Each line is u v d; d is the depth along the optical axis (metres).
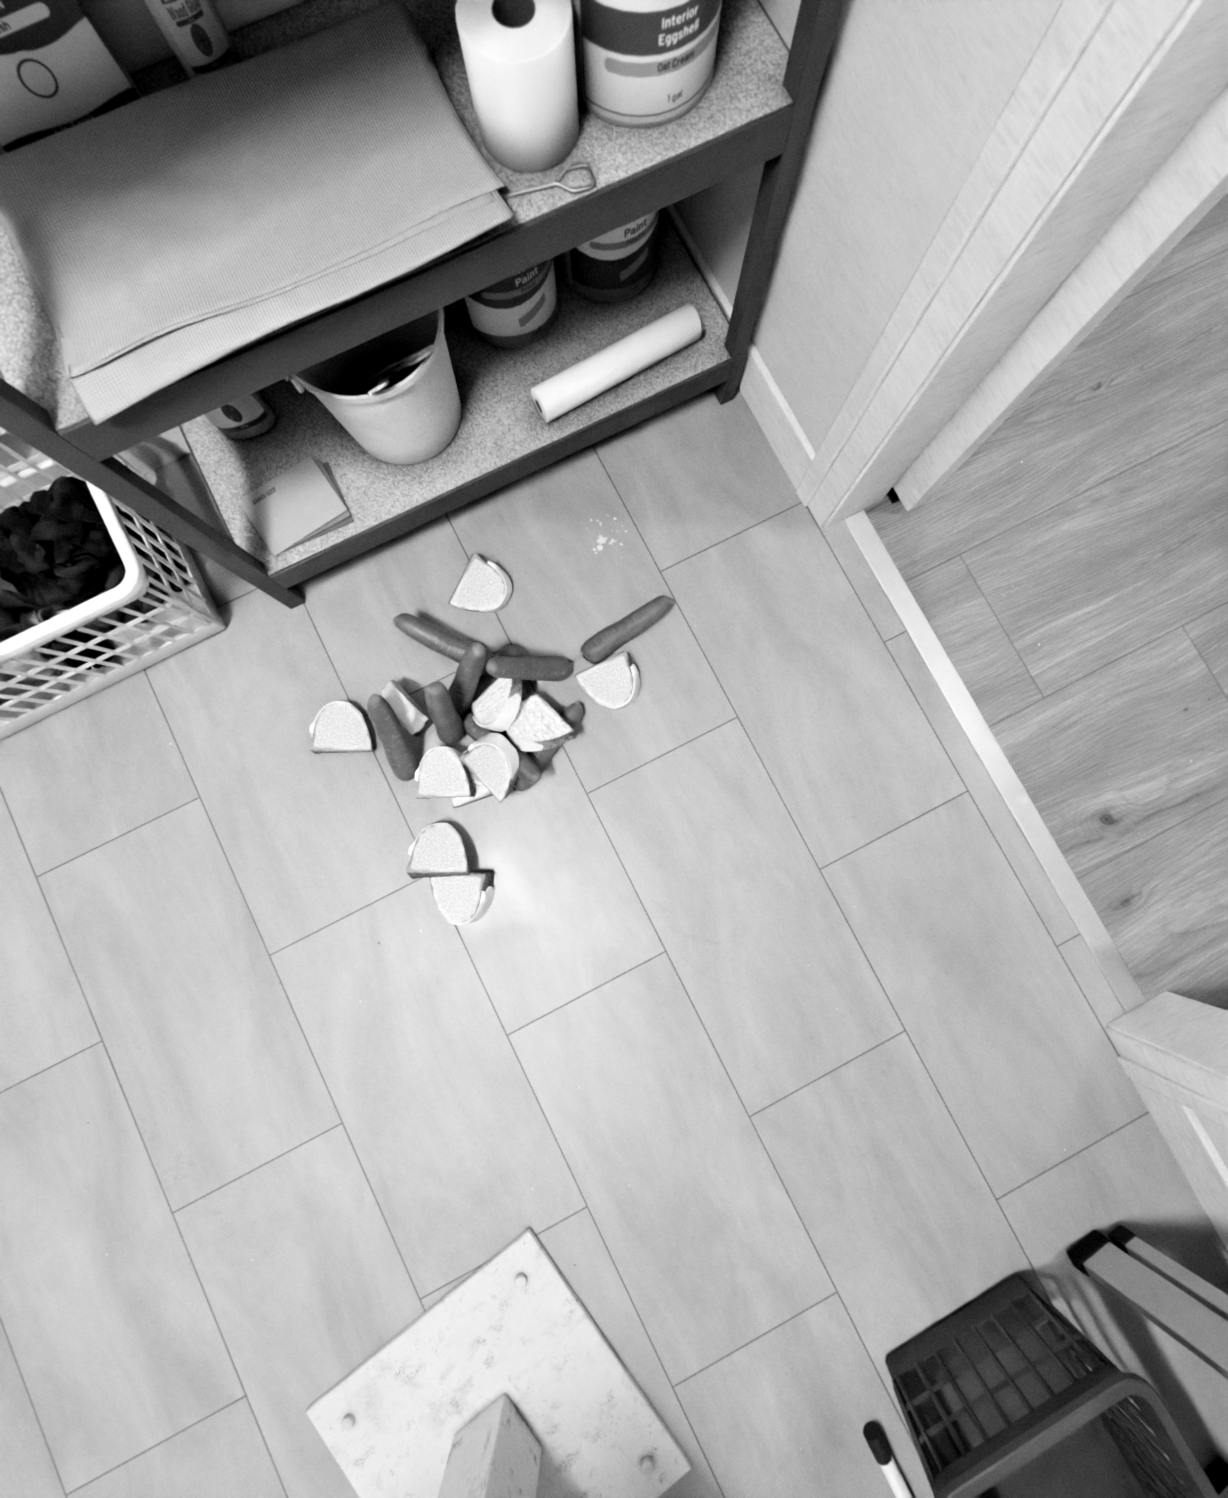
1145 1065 0.994
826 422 0.992
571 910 1.067
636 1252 1.009
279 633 1.115
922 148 0.629
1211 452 1.173
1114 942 1.071
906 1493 0.954
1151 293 1.208
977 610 1.134
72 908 1.059
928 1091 1.041
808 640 1.124
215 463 1.023
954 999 1.058
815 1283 1.006
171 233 0.644
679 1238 1.012
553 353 1.051
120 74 0.634
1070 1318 1.005
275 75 0.640
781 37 0.687
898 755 1.103
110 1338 0.987
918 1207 1.021
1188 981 1.065
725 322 1.061
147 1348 0.986
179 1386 0.980
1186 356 1.194
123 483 0.714
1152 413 1.180
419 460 1.017
